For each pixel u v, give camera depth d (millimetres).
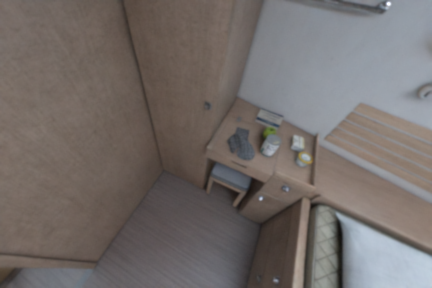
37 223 682
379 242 608
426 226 762
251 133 1023
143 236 1337
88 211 931
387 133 784
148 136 1194
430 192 805
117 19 652
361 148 900
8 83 448
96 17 581
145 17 632
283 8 778
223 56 600
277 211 1092
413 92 662
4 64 428
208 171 1475
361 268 569
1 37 406
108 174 962
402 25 589
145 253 1267
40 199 654
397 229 750
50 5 463
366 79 730
